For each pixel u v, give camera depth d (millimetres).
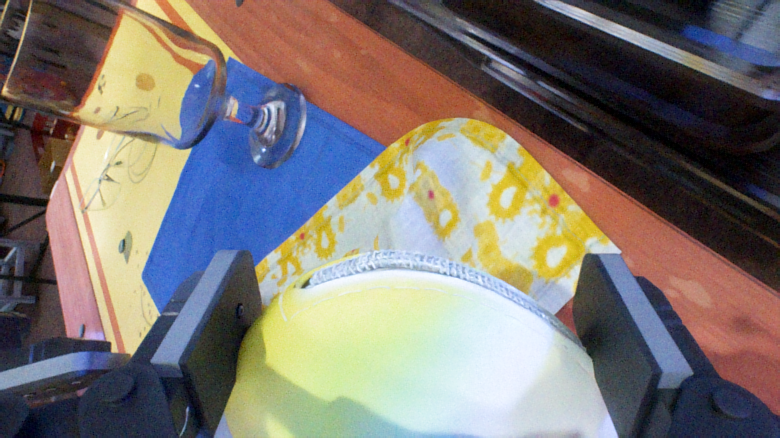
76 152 686
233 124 402
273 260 330
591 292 108
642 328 88
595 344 105
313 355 99
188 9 511
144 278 465
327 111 326
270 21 396
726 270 167
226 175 395
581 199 204
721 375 163
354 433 101
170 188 463
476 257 228
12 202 2240
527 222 217
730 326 163
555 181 211
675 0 202
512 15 612
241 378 106
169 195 462
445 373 97
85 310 557
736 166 446
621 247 190
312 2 361
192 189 429
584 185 204
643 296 96
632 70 503
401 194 268
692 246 174
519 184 222
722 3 191
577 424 103
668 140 486
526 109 1093
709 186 715
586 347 111
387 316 96
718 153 457
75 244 620
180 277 417
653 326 89
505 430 101
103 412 74
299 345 99
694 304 171
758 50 179
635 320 90
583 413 104
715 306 167
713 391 75
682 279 175
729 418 70
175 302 104
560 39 563
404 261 102
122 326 482
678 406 73
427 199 212
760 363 157
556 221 208
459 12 646
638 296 96
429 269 106
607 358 99
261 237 348
